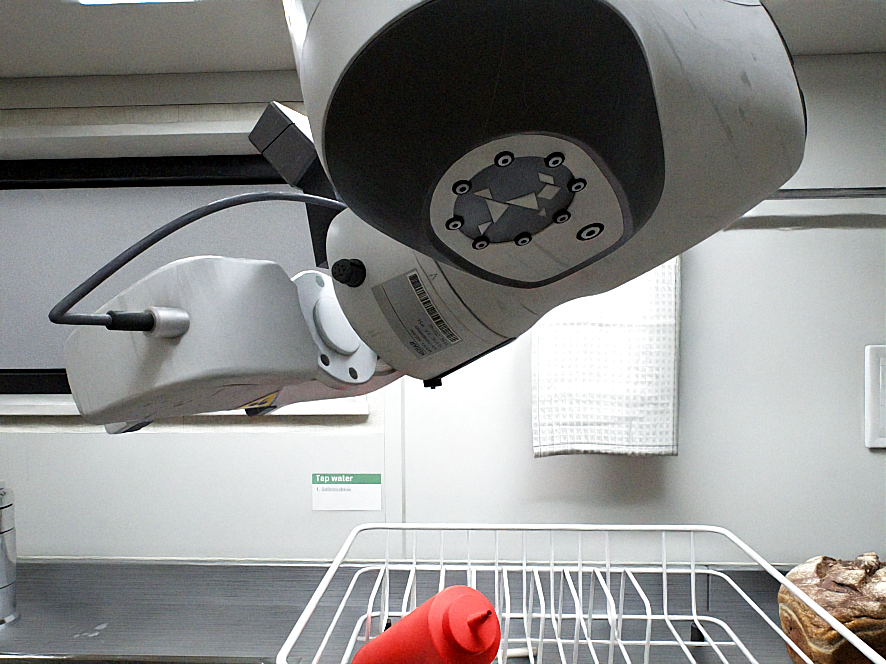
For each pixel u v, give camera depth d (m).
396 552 0.779
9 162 0.897
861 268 0.746
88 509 0.797
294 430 0.787
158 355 0.233
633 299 0.697
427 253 0.182
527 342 0.766
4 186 0.926
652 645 0.670
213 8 0.623
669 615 0.684
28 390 0.902
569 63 0.140
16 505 0.801
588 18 0.140
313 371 0.272
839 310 0.748
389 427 0.776
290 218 0.912
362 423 0.783
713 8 0.186
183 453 0.789
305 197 0.275
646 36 0.158
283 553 0.785
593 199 0.170
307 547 0.784
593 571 0.633
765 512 0.756
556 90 0.142
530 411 0.768
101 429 0.799
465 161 0.151
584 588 0.755
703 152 0.197
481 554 0.773
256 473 0.785
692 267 0.755
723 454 0.757
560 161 0.154
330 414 0.773
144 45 0.704
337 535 0.782
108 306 0.243
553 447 0.708
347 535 0.781
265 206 0.914
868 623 0.574
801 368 0.751
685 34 0.172
